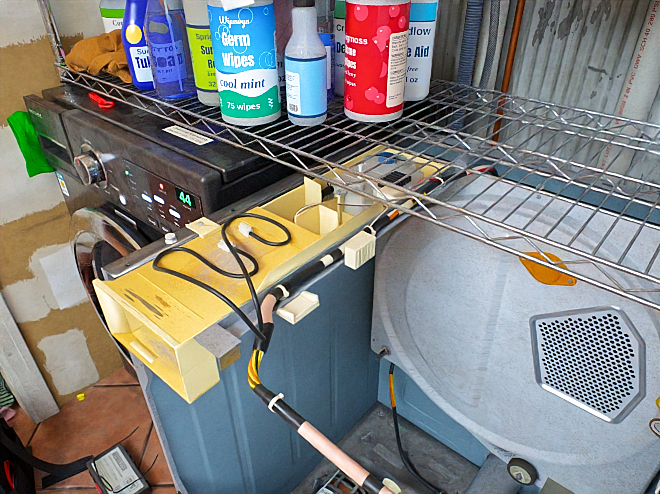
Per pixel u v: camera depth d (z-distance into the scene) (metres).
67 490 1.366
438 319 1.087
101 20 1.264
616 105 1.028
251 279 0.611
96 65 1.061
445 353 1.121
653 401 0.846
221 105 0.838
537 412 1.030
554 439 1.032
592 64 1.024
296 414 0.500
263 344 0.550
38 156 1.224
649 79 0.920
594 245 0.781
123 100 1.043
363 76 0.802
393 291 1.160
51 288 1.424
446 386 1.168
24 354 1.417
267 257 0.650
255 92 0.803
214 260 0.645
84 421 1.551
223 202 0.827
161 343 0.644
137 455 1.452
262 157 0.859
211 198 0.804
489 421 1.139
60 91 1.160
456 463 1.381
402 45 0.787
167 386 0.803
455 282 1.008
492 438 1.145
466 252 0.956
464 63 1.046
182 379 0.545
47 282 1.410
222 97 0.824
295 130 0.943
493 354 1.040
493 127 1.227
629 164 1.025
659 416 0.848
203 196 0.798
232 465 1.041
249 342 0.928
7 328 1.352
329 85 0.902
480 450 1.341
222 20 0.744
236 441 1.020
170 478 1.393
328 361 1.204
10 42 1.131
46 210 1.333
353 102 0.836
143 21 0.937
